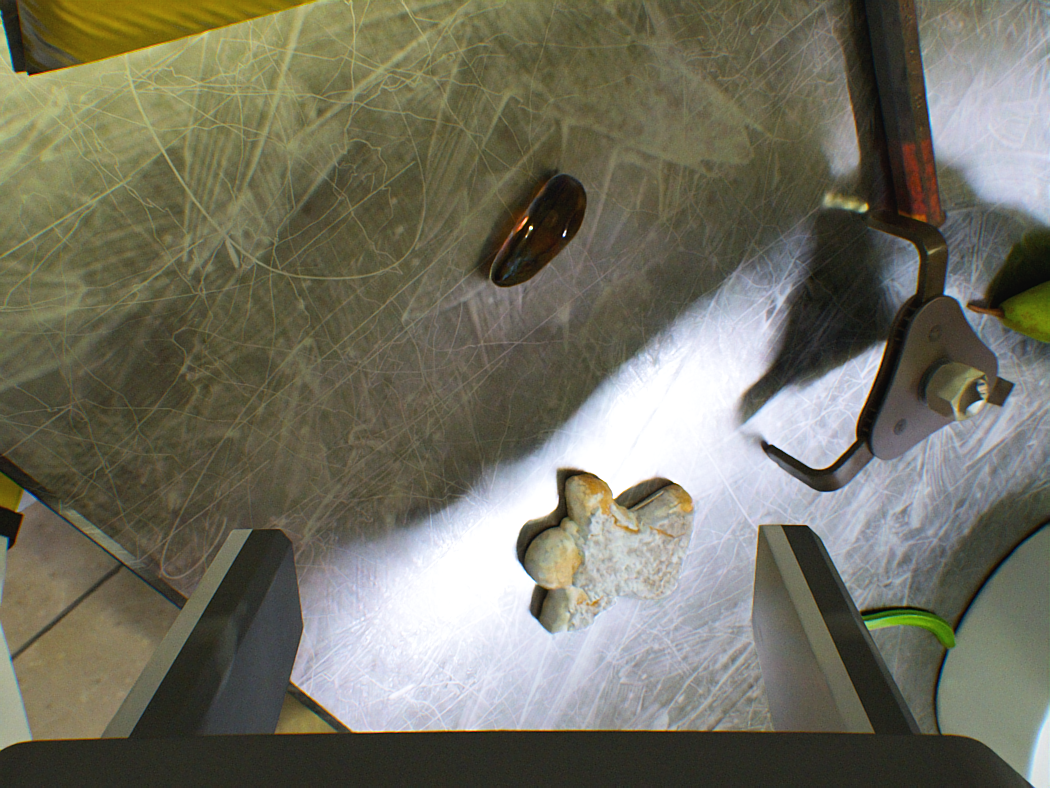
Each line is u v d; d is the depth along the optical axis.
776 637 0.153
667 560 0.391
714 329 0.378
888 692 0.124
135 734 0.119
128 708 0.124
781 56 0.347
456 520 0.351
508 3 0.292
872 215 0.391
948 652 0.540
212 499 0.303
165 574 0.305
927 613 0.515
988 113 0.407
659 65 0.324
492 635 0.379
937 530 0.498
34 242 0.255
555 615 0.380
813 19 0.348
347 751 0.100
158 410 0.285
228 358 0.290
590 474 0.374
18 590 1.128
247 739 0.102
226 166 0.270
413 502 0.339
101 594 1.177
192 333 0.282
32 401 0.268
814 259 0.390
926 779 0.097
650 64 0.323
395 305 0.309
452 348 0.325
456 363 0.328
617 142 0.327
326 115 0.278
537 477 0.362
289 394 0.303
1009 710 0.514
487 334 0.329
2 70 0.239
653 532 0.382
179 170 0.265
